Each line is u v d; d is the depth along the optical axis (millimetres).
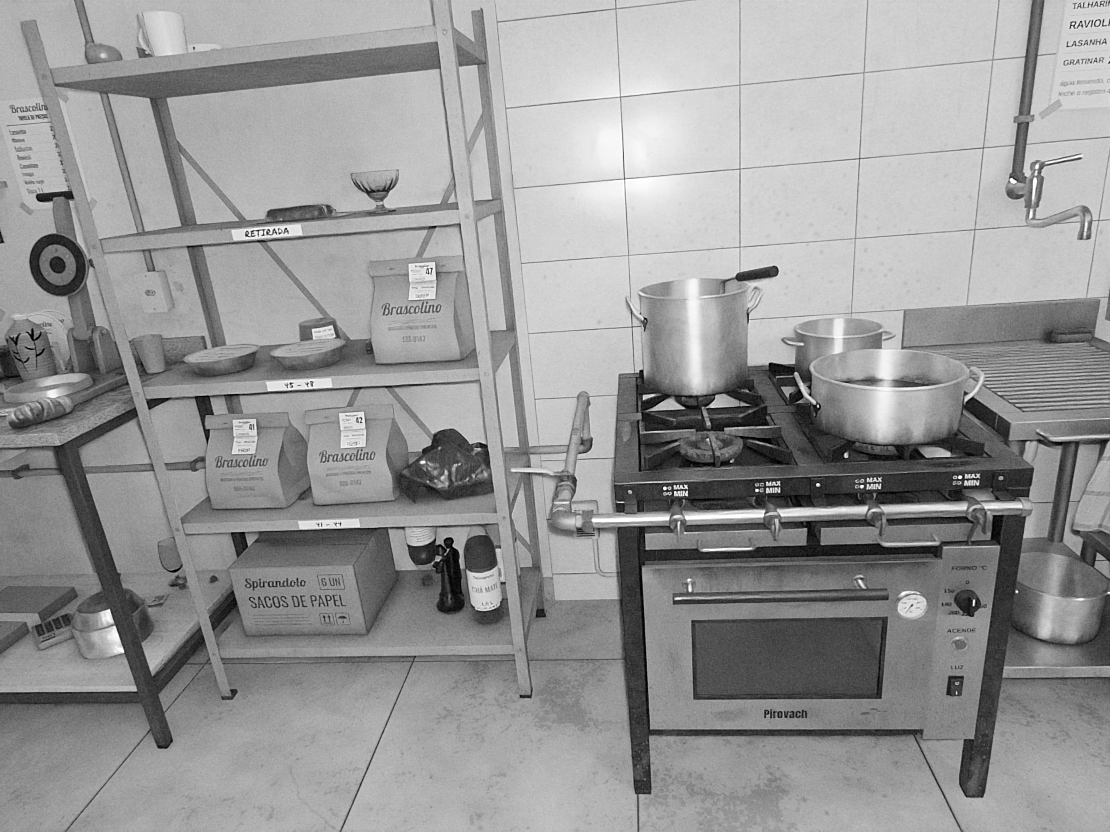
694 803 1604
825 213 1909
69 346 1961
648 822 1568
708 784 1649
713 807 1590
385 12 1847
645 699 1544
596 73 1844
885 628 1410
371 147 1963
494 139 1833
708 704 1512
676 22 1789
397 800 1680
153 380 1812
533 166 1935
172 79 1606
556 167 1930
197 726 1972
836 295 1978
